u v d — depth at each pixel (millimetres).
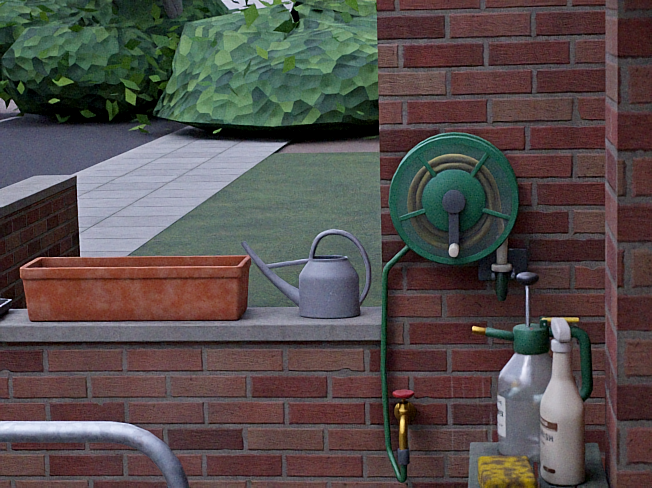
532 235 4249
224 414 4412
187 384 4409
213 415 4415
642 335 2622
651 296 2610
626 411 2644
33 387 4456
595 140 4194
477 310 4295
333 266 4383
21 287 7407
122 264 4574
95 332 4398
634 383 2635
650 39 2548
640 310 2616
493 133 4219
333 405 4376
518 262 4248
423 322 4315
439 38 4195
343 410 4375
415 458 4376
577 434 2781
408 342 4328
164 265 4561
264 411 4399
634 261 2605
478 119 4217
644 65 2555
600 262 4242
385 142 4251
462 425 4348
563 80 4179
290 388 4381
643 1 2540
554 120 4197
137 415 4438
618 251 2605
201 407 4415
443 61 4203
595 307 4262
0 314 4536
